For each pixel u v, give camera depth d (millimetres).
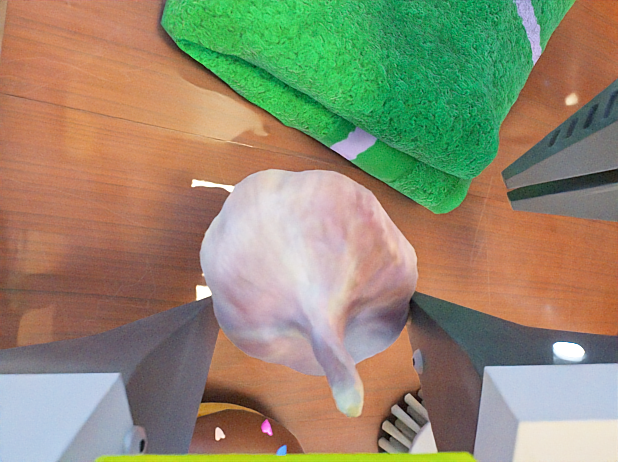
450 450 77
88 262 153
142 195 158
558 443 50
